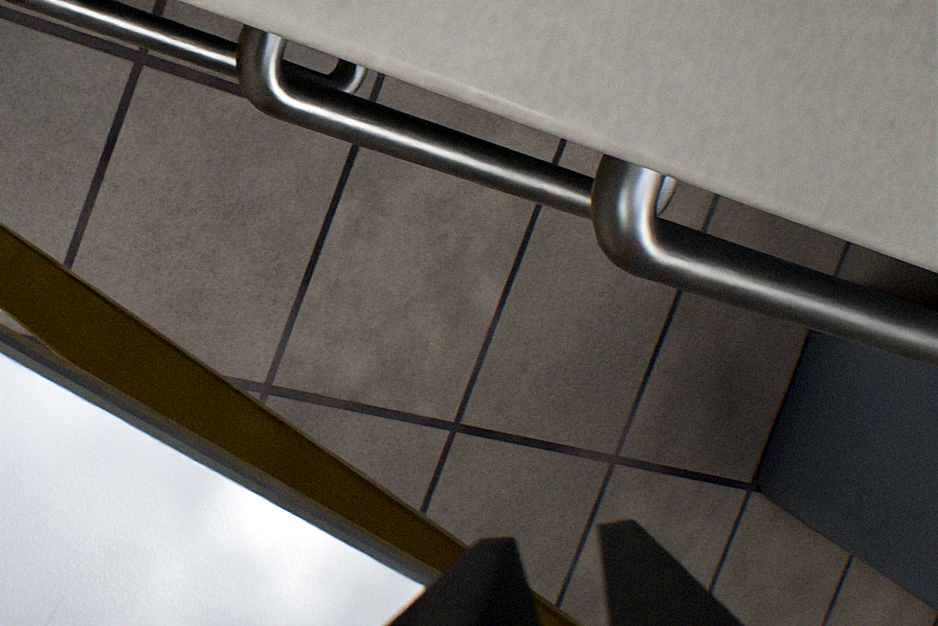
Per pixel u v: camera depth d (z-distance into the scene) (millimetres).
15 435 253
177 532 274
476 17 261
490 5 262
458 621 66
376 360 1310
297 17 244
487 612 67
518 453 1423
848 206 322
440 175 1294
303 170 1223
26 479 256
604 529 70
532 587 1478
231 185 1194
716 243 484
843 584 1730
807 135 310
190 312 1205
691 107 292
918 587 1442
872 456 1498
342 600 297
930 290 1671
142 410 304
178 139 1160
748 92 299
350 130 638
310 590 293
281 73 614
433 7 256
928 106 327
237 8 238
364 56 252
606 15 275
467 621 66
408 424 1347
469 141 673
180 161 1166
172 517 272
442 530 540
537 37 269
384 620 304
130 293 1174
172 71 1143
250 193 1204
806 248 1551
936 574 1424
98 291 731
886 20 313
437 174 1292
